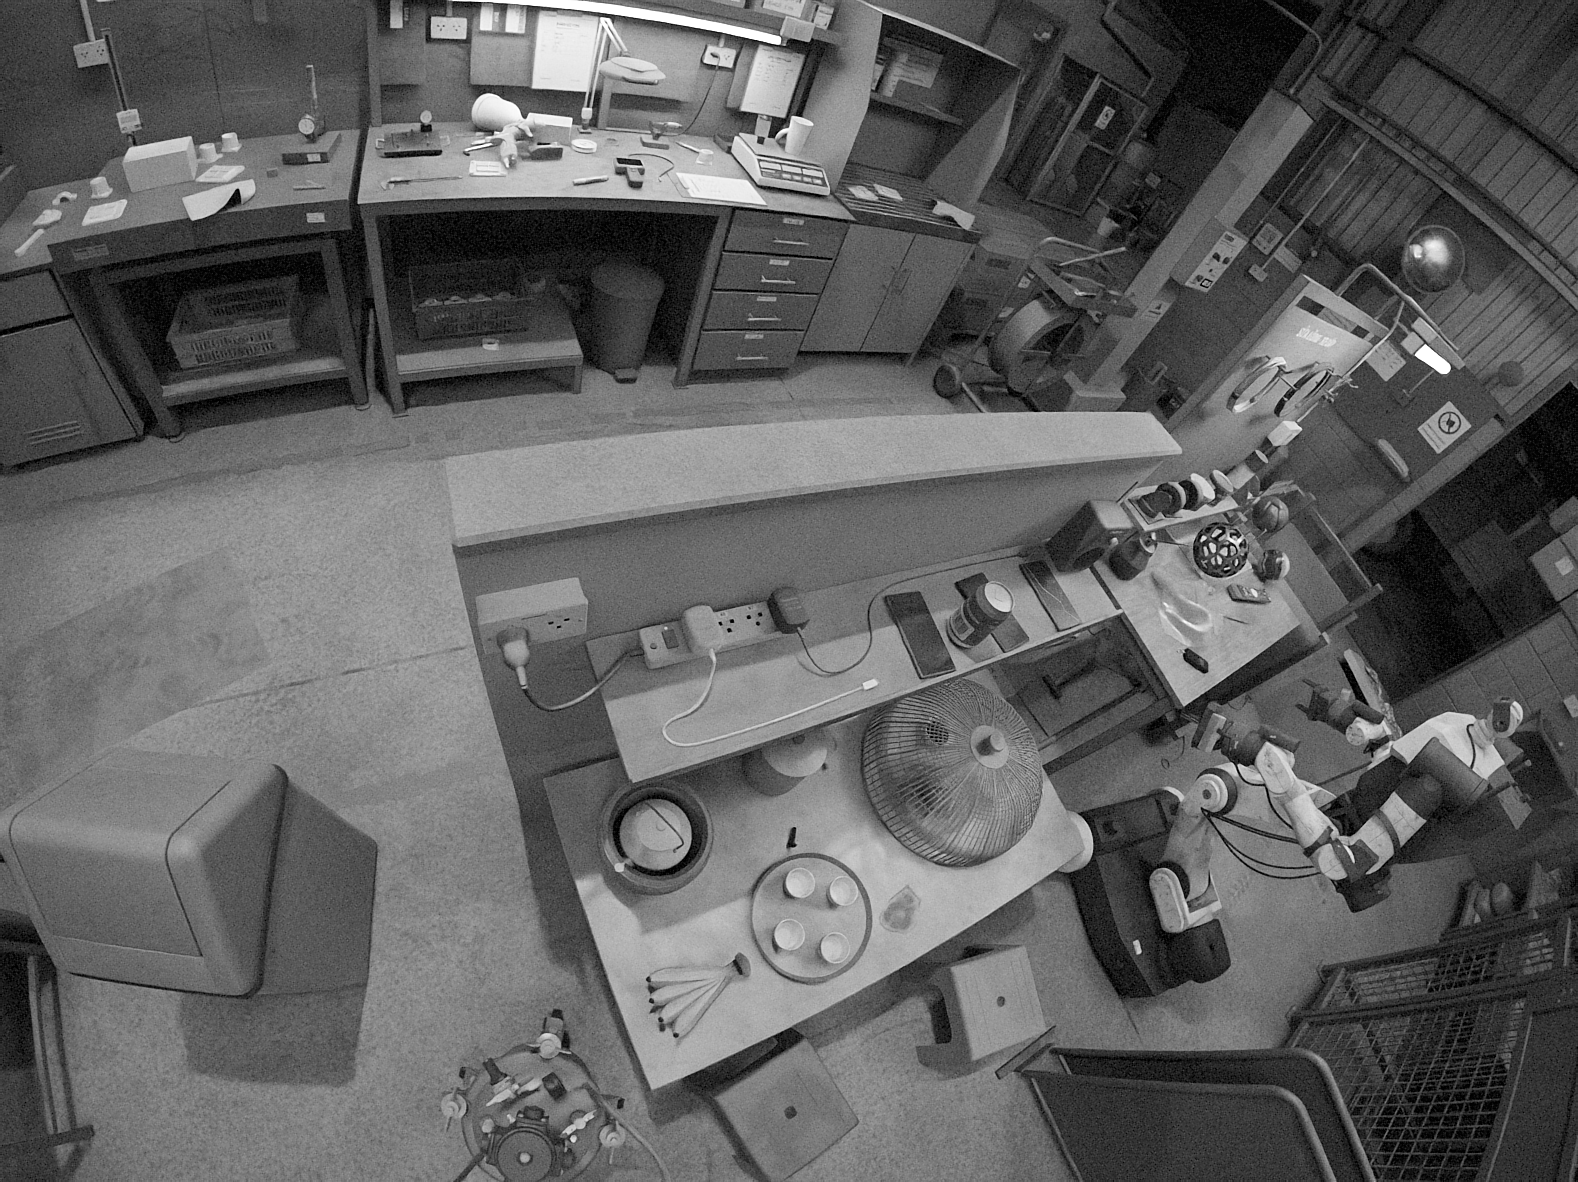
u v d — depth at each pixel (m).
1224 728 1.264
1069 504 1.109
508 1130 0.716
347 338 1.782
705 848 1.044
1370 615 3.748
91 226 1.065
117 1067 0.838
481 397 2.241
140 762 0.719
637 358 2.507
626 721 0.761
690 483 0.641
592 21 1.676
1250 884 2.063
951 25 2.143
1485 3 1.604
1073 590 1.158
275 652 1.503
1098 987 1.677
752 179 2.111
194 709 1.338
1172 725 2.193
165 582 1.472
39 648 1.218
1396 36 2.062
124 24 0.998
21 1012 0.788
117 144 1.257
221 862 0.642
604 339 2.373
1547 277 1.832
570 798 1.151
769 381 2.799
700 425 2.498
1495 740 0.970
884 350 3.048
